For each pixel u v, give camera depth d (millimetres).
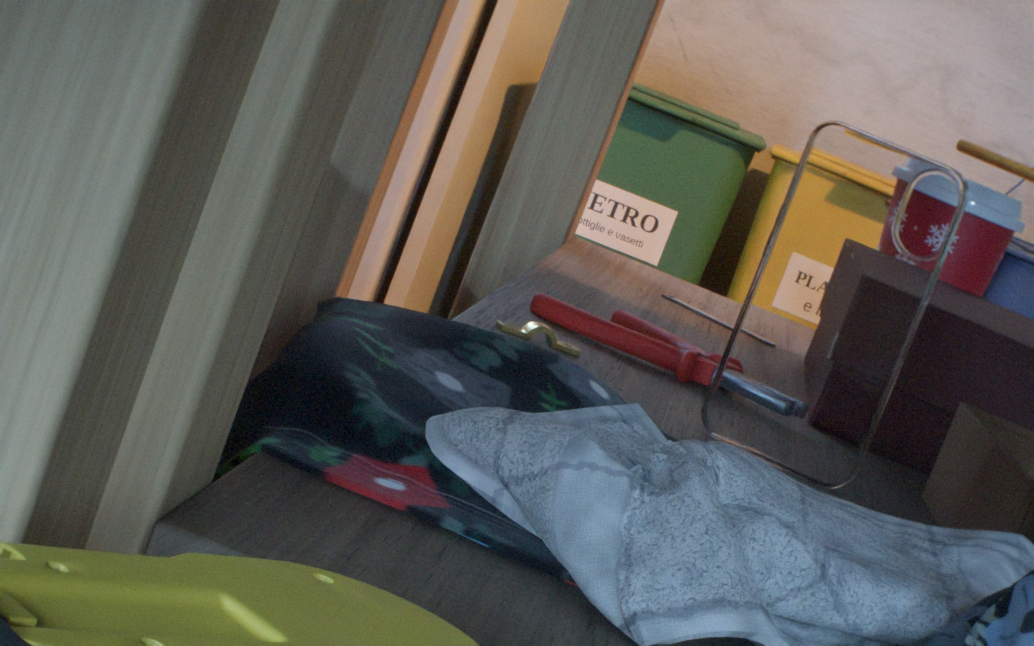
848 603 680
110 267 421
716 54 3210
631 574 613
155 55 411
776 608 675
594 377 808
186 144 437
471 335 794
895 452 1152
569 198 1598
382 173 1619
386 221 2728
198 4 409
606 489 627
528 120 1592
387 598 390
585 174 1593
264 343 1648
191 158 445
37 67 415
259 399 690
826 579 675
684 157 2863
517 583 627
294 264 1635
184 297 544
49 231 420
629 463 663
